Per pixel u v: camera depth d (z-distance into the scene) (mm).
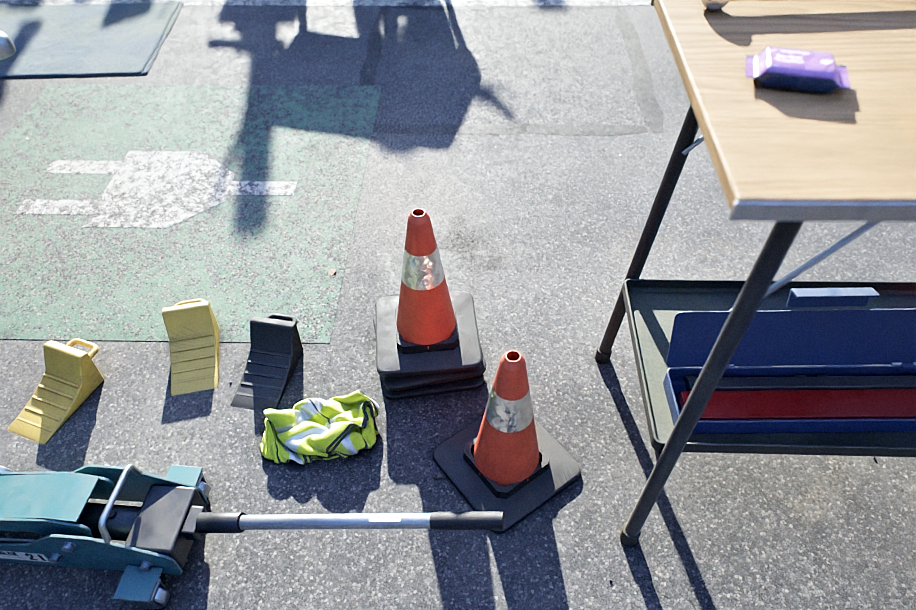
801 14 883
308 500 1262
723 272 1651
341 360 1484
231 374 1463
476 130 2082
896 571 1161
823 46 824
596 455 1317
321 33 2530
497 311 1575
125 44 2482
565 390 1422
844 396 1088
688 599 1133
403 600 1138
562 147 2015
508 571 1168
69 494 1108
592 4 2660
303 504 1257
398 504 1254
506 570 1169
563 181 1904
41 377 1465
